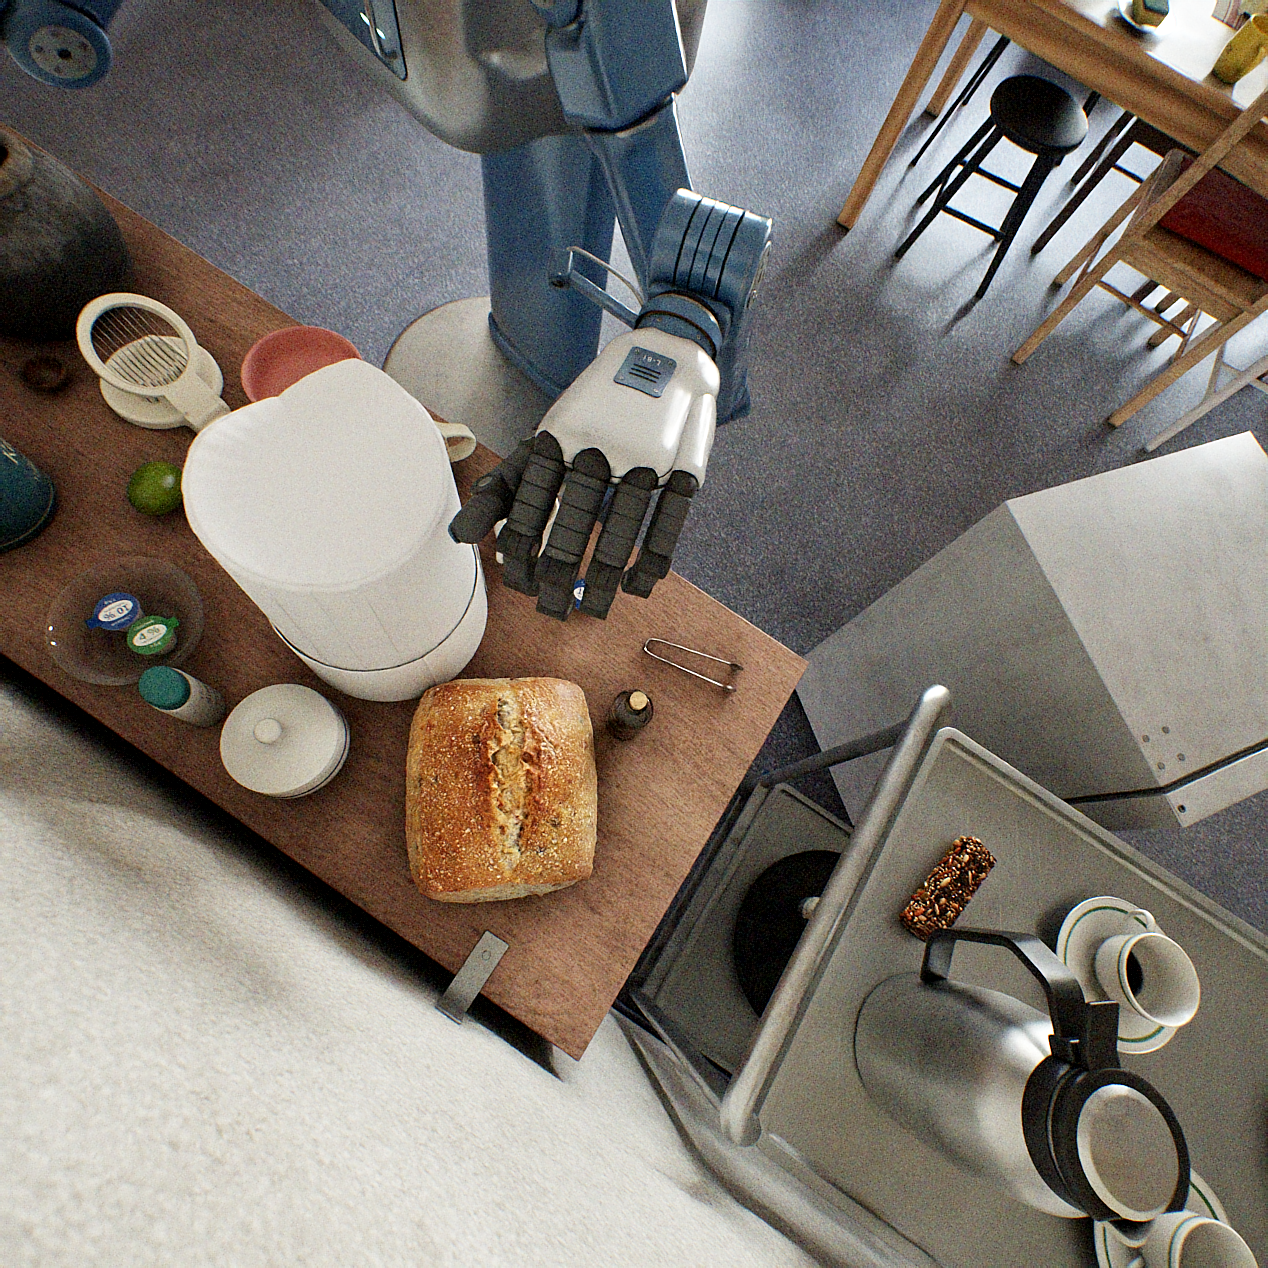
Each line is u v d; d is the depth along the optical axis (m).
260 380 0.718
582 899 0.633
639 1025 1.338
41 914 0.297
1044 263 2.387
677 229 0.479
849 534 1.870
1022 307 2.294
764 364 2.014
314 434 0.461
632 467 0.417
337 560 0.435
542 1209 0.343
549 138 0.992
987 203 2.440
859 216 2.256
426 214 1.979
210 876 0.486
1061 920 0.738
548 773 0.569
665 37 0.640
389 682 0.603
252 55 2.059
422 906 0.608
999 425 2.100
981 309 2.256
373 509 0.451
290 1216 0.224
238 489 0.439
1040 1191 0.462
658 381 0.451
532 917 0.621
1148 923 0.692
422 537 0.450
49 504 0.652
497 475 0.436
